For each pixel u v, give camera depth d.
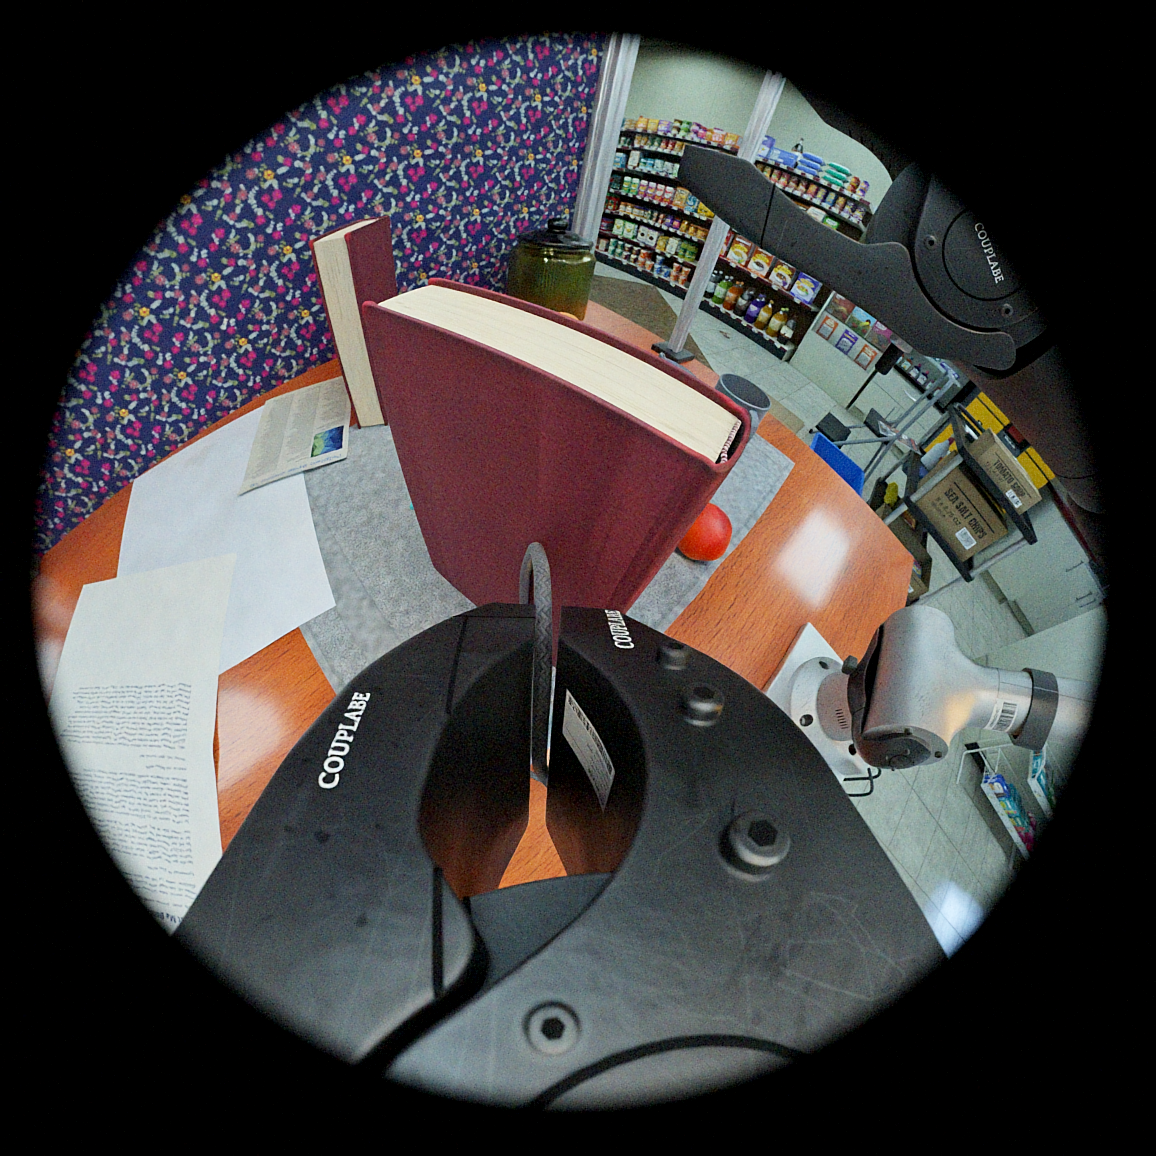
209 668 0.212
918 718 0.143
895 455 2.319
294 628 0.250
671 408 0.089
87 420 0.181
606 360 0.097
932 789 0.964
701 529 0.302
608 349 0.101
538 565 0.107
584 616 0.082
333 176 0.218
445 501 0.176
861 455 2.099
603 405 0.080
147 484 0.278
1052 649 0.826
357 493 0.318
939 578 1.646
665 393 0.093
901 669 0.174
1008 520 1.668
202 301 0.222
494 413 0.105
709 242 0.365
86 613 0.187
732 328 2.787
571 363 0.093
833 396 2.489
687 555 0.324
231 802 0.169
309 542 0.284
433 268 0.427
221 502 0.288
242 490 0.294
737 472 0.417
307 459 0.327
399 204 0.303
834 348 2.217
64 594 0.183
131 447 0.252
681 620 0.311
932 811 0.911
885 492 1.647
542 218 0.455
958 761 1.039
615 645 0.065
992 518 0.794
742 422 0.092
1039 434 0.055
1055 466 0.057
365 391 0.320
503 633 0.067
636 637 0.070
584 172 0.397
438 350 0.097
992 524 0.802
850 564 0.388
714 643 0.305
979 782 0.984
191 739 0.177
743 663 0.300
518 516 0.142
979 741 0.987
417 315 0.101
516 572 0.183
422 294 0.112
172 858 0.127
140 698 0.176
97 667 0.170
